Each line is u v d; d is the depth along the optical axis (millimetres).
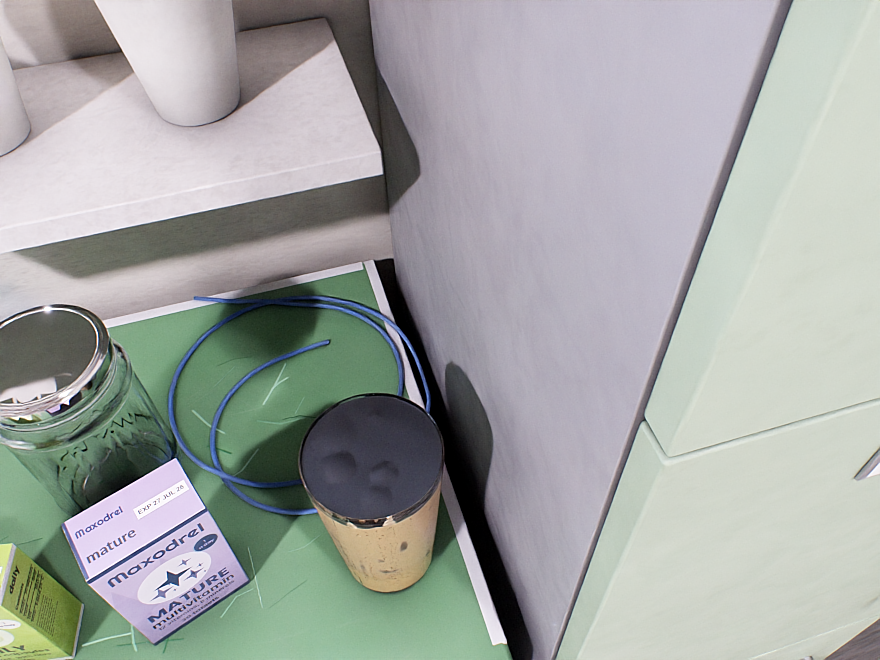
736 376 201
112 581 412
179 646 488
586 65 215
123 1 380
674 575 331
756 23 141
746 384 206
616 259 227
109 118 462
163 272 678
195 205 424
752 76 146
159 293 696
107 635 494
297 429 594
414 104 458
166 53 407
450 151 398
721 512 284
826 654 673
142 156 436
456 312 488
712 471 249
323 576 516
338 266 739
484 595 505
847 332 200
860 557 412
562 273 276
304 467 405
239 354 644
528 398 365
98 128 455
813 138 137
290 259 713
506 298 360
